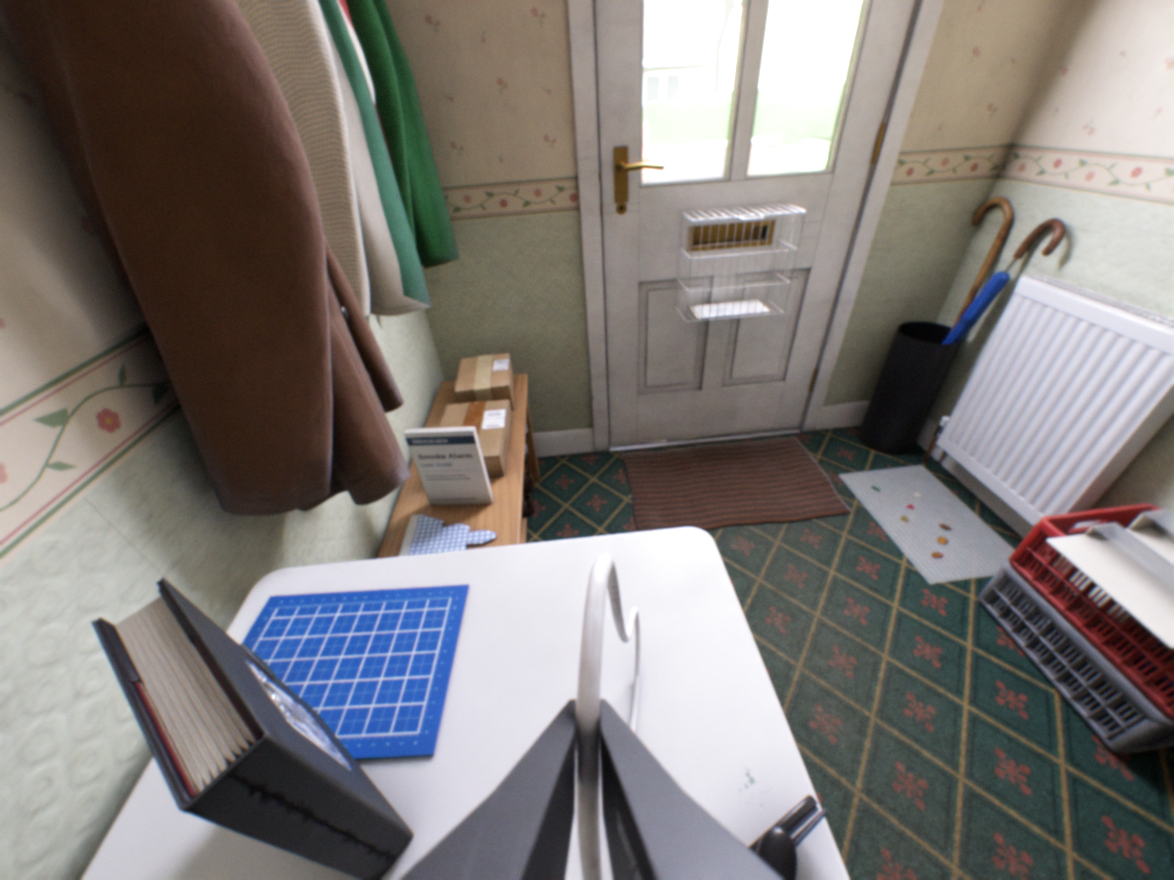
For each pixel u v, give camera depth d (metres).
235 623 0.507
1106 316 1.072
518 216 1.361
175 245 0.412
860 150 1.330
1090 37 1.121
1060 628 1.038
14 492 0.354
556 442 1.879
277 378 0.504
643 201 1.367
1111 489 1.180
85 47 0.345
